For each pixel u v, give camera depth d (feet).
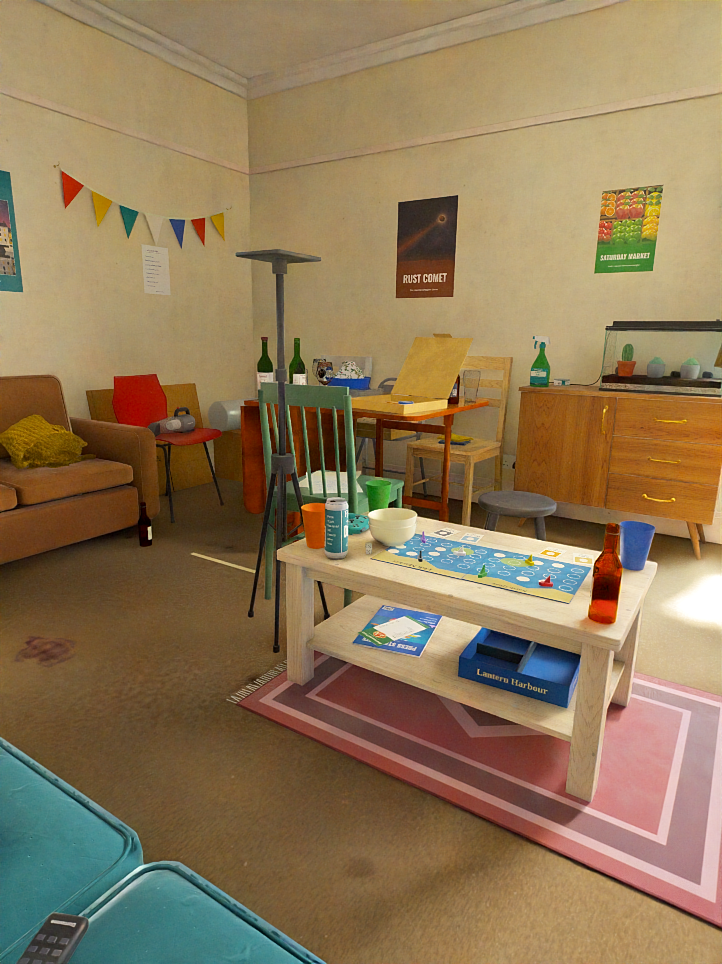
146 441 9.890
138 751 5.087
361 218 13.277
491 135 11.448
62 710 5.623
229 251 14.544
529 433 10.717
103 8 10.831
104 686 6.015
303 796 4.619
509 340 12.004
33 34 10.208
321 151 13.503
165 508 12.194
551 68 10.676
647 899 3.812
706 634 7.290
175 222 13.045
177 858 4.055
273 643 6.910
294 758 5.033
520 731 5.397
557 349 11.534
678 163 9.923
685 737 5.351
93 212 11.540
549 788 4.716
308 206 13.962
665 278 10.336
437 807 4.532
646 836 4.273
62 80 10.713
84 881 2.347
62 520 8.866
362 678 6.195
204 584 8.512
